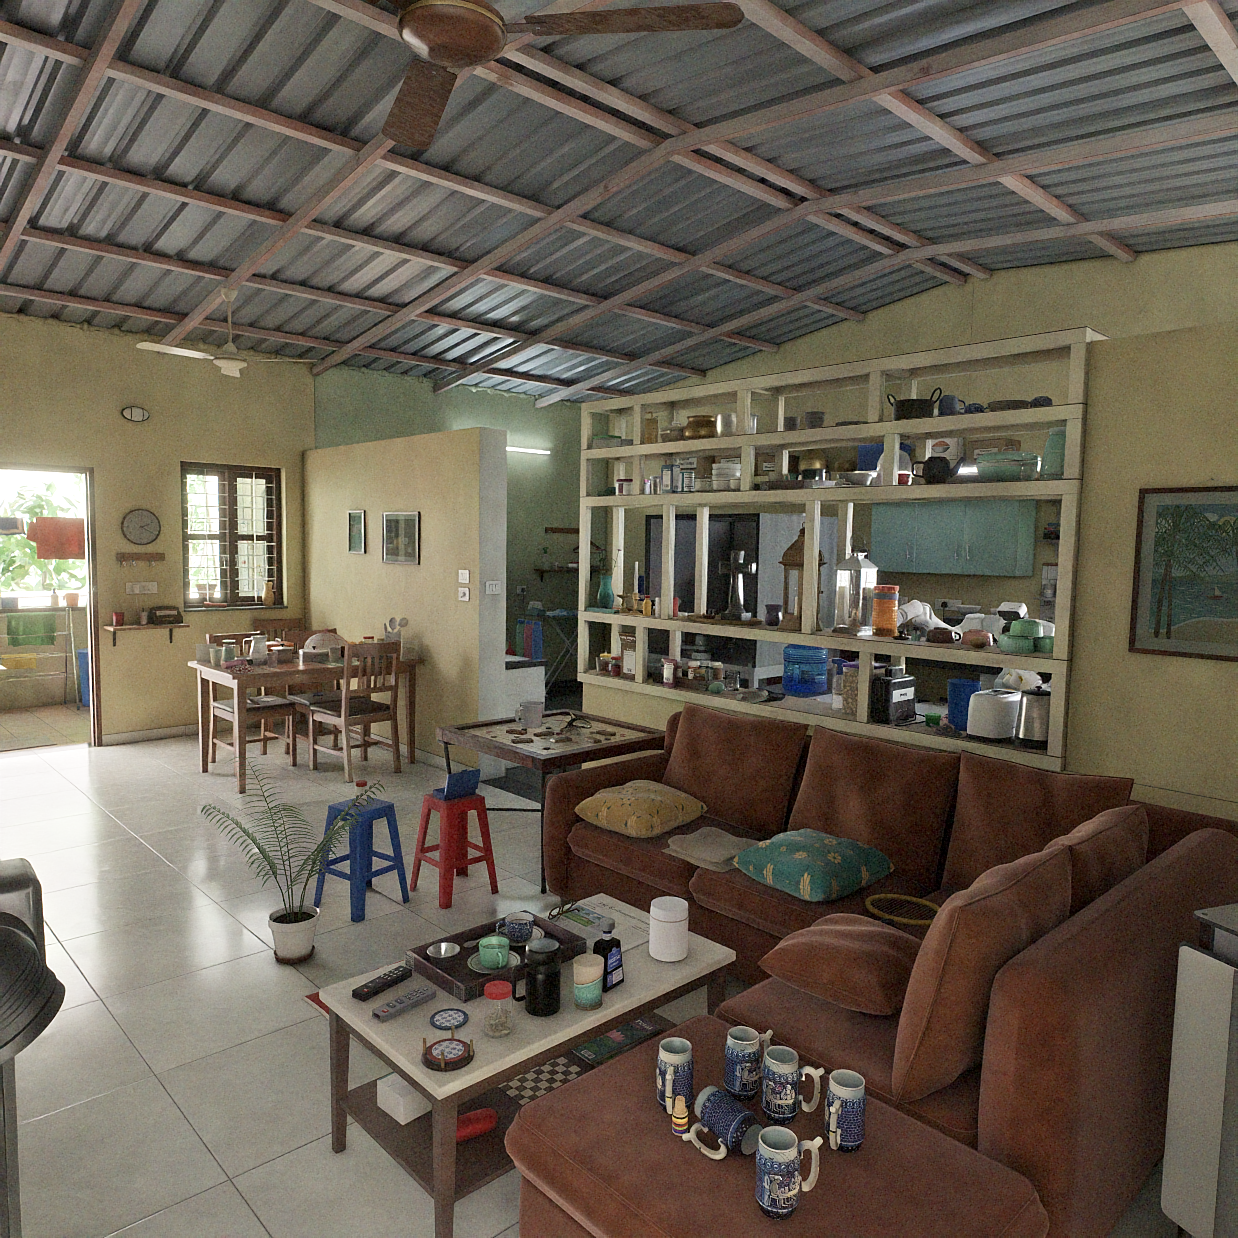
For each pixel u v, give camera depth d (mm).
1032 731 3404
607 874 3720
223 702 6305
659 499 4681
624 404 4837
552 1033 2173
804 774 3635
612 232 5762
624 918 2833
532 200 5361
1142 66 3719
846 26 3582
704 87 4196
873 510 7451
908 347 7504
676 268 6307
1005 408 3401
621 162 4998
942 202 5516
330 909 3948
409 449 6527
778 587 6462
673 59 3977
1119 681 3161
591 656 10274
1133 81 3839
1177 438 2998
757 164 5001
